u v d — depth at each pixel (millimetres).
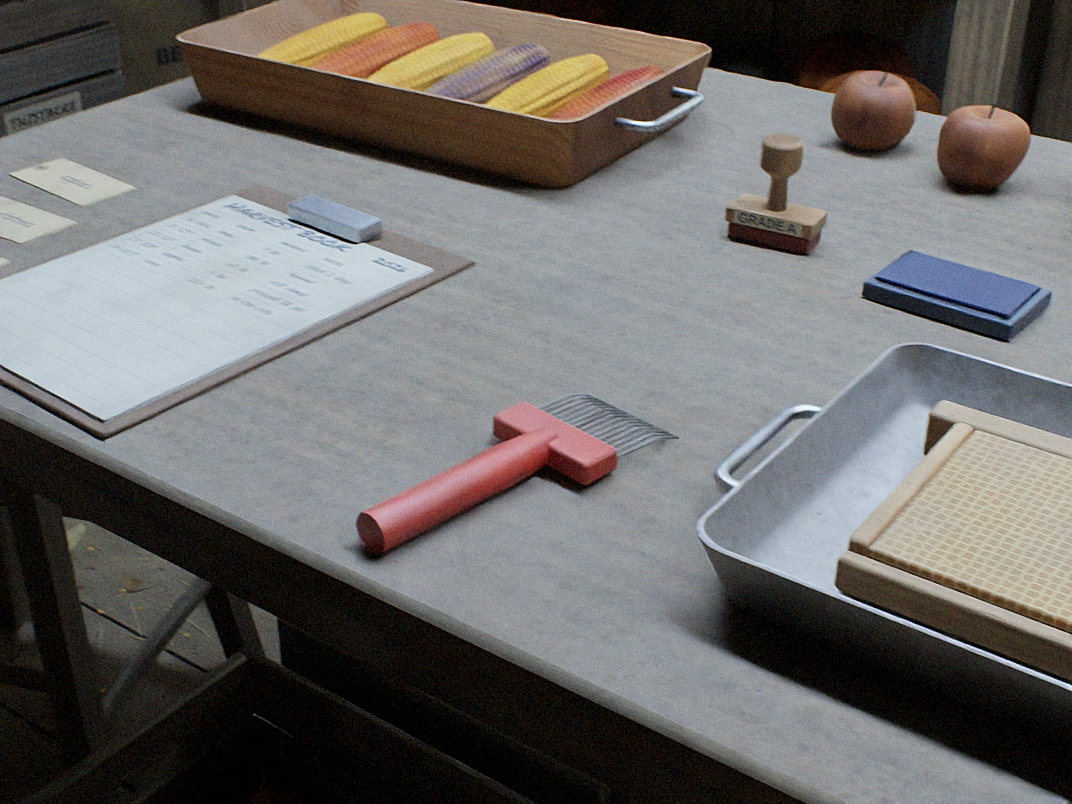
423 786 1352
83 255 987
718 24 3341
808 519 721
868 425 780
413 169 1146
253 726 1485
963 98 2385
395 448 785
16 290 939
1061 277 978
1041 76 2808
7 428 821
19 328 893
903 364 806
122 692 1562
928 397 809
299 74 1182
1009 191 1112
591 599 672
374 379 852
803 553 697
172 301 926
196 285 947
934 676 605
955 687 602
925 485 700
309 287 945
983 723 601
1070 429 769
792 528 712
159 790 1395
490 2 3495
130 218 1058
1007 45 2319
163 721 1370
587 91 1178
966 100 2383
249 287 945
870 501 736
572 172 1101
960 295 918
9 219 1052
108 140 1200
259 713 1476
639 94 1137
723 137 1213
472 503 728
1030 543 657
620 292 955
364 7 1414
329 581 697
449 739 1402
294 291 940
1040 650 610
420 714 1414
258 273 963
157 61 3493
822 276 978
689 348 887
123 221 1053
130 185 1111
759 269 987
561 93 1209
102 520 928
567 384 847
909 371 808
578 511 734
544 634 650
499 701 763
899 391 806
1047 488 696
